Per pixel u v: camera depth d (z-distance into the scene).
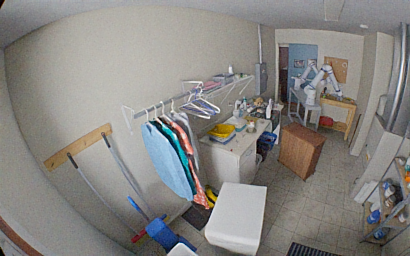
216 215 0.966
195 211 1.857
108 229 0.963
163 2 0.919
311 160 1.862
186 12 1.205
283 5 1.231
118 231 1.060
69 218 0.523
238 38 2.024
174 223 1.687
